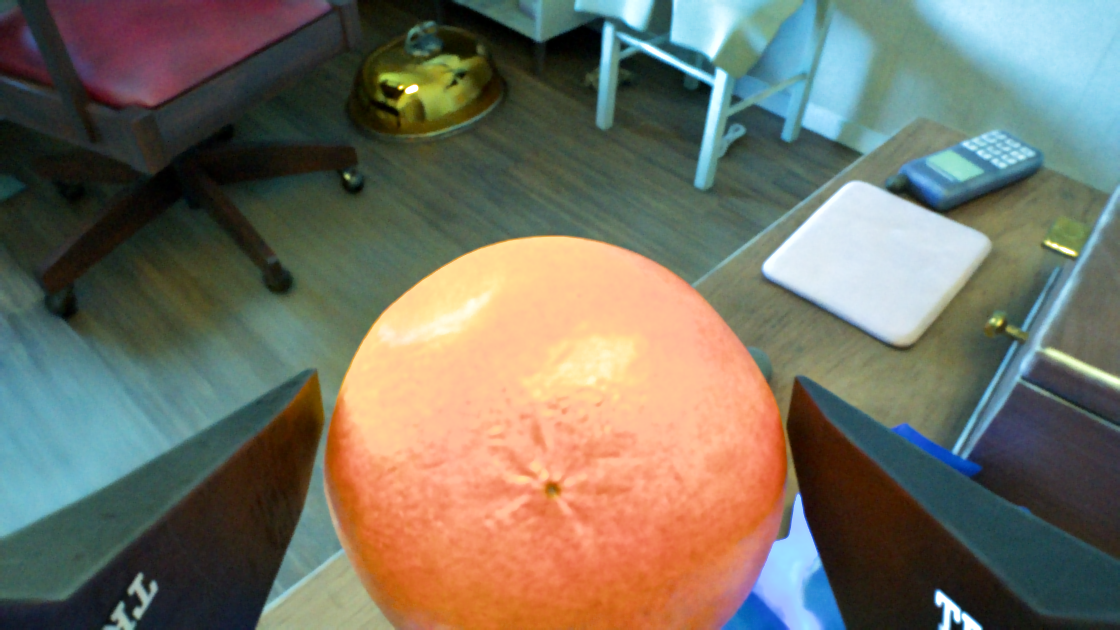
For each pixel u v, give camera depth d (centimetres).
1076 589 7.4
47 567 7.5
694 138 220.3
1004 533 8.3
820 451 11.2
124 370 152.2
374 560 11.1
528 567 10.3
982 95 189.8
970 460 39.7
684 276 178.6
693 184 204.5
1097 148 178.0
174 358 154.9
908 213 58.5
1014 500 39.2
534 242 12.2
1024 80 181.7
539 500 10.3
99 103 129.1
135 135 124.2
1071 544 8.1
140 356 154.9
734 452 10.7
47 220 183.3
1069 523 37.9
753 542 11.1
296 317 164.3
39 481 134.1
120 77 128.2
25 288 167.1
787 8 173.6
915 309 51.1
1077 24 169.2
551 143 215.5
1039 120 183.6
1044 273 55.5
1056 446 36.2
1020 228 59.2
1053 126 182.1
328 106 224.3
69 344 156.4
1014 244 57.7
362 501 11.1
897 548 9.4
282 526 11.2
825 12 194.9
